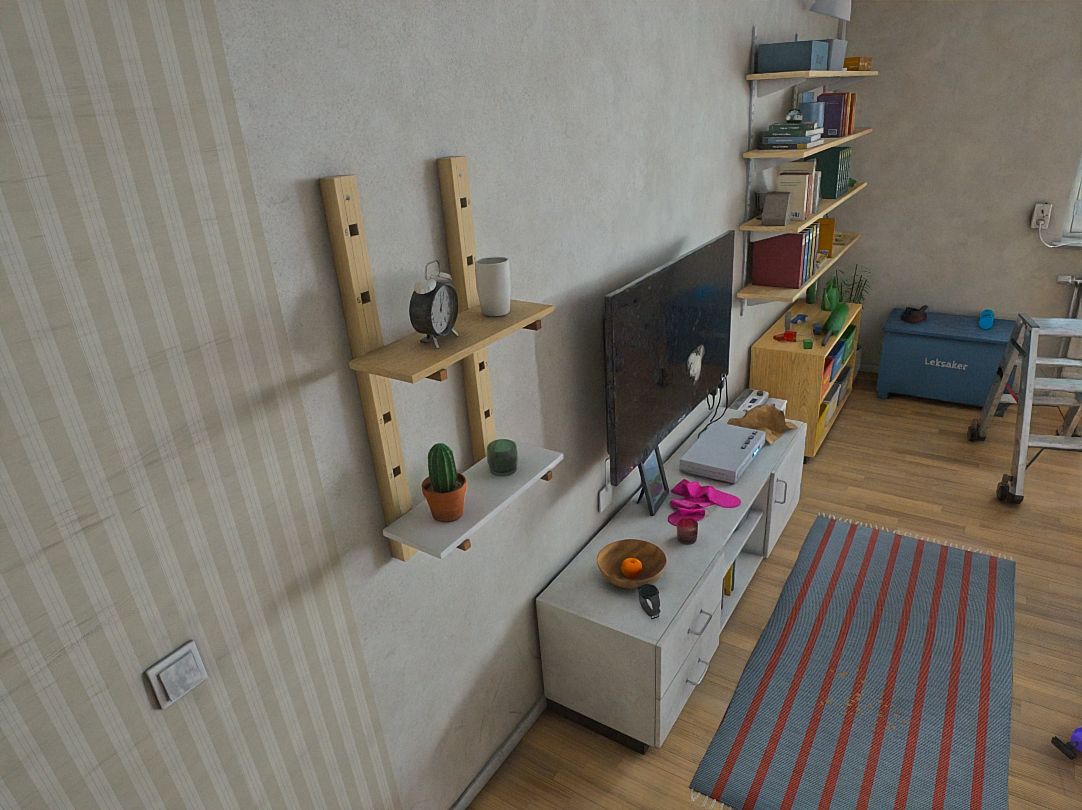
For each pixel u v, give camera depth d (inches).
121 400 36.82
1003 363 127.92
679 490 97.30
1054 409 151.20
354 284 47.15
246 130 40.04
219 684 45.34
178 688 42.00
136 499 38.48
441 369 46.91
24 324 32.23
